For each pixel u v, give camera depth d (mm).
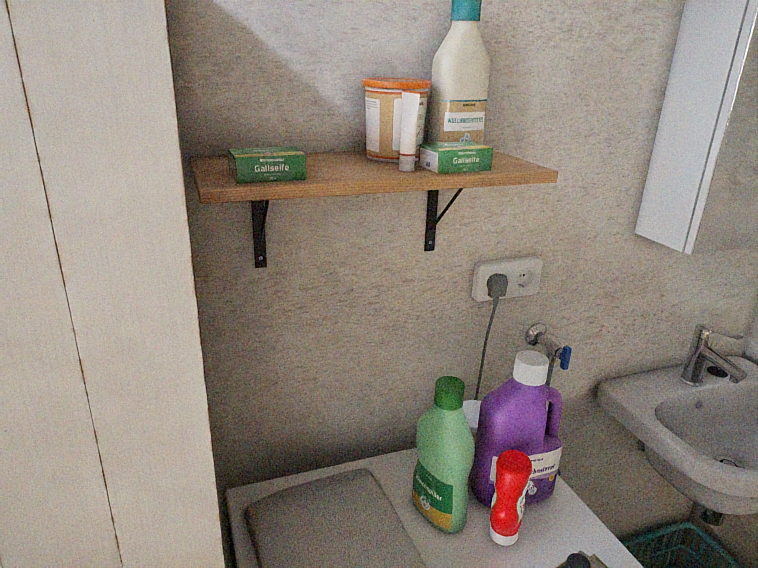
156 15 381
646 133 1153
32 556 506
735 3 974
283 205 949
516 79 1007
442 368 1205
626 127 1130
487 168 834
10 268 410
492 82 994
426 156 826
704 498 1170
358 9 871
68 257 420
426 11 907
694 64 1061
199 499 544
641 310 1350
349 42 885
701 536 1711
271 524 904
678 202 1128
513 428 910
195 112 847
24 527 492
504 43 974
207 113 853
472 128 920
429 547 901
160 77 396
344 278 1041
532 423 913
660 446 1203
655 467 1277
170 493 530
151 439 502
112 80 387
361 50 896
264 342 1035
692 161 1088
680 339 1441
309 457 1173
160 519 538
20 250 407
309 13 849
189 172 877
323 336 1073
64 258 420
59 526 503
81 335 446
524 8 962
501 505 865
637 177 1189
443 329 1166
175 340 474
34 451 469
